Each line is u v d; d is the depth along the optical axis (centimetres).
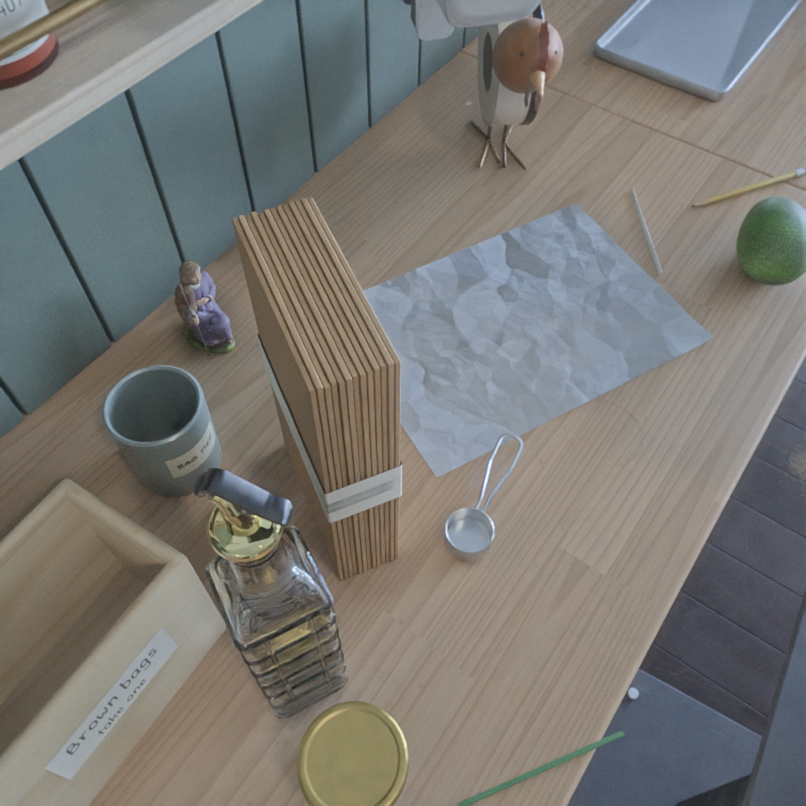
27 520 45.5
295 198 80.3
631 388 67.2
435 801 49.0
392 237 77.3
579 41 96.9
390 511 50.6
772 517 159.5
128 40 43.4
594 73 93.2
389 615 55.6
